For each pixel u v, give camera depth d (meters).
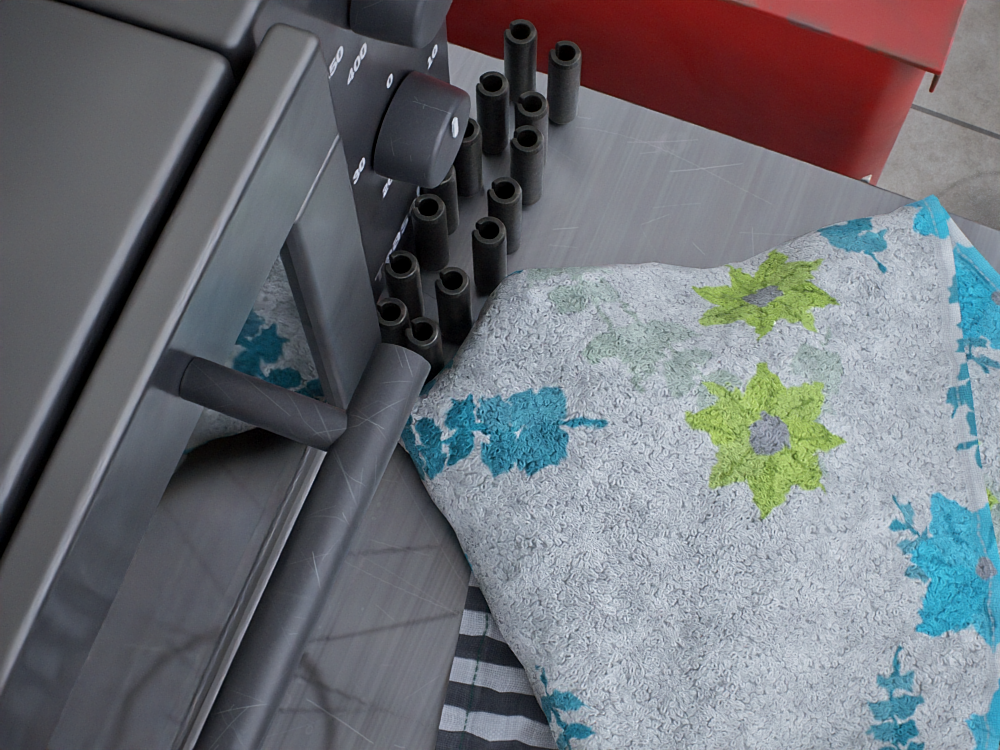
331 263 0.455
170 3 0.372
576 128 0.638
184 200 0.361
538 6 0.726
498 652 0.577
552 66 0.599
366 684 0.575
